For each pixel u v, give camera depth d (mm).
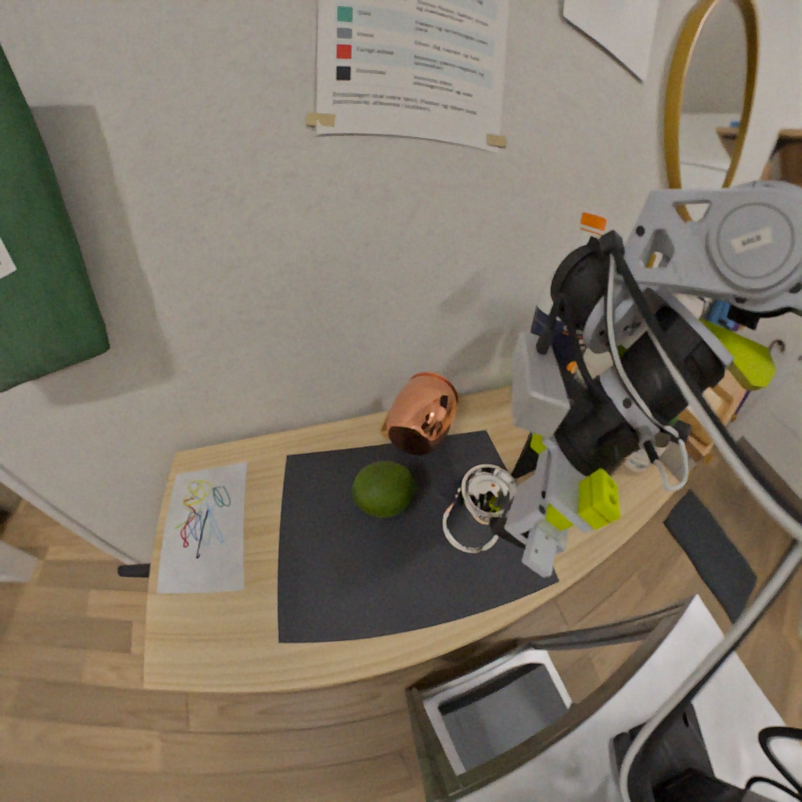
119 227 146
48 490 260
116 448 296
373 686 580
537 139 221
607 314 122
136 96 77
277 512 286
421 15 101
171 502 270
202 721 358
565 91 172
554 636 513
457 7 96
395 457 357
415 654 182
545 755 105
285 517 280
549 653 634
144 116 93
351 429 395
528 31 116
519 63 147
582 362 147
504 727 345
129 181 124
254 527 268
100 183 108
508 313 397
